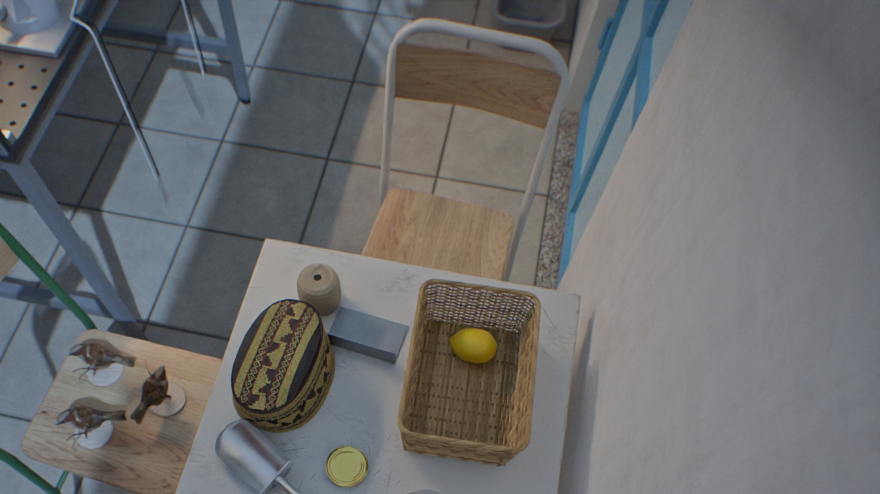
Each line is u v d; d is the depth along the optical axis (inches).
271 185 82.66
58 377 51.99
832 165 17.66
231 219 80.60
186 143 85.42
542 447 38.33
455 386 39.61
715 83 28.47
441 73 49.31
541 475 37.66
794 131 20.25
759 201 21.68
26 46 47.92
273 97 88.57
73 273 77.54
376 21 94.36
